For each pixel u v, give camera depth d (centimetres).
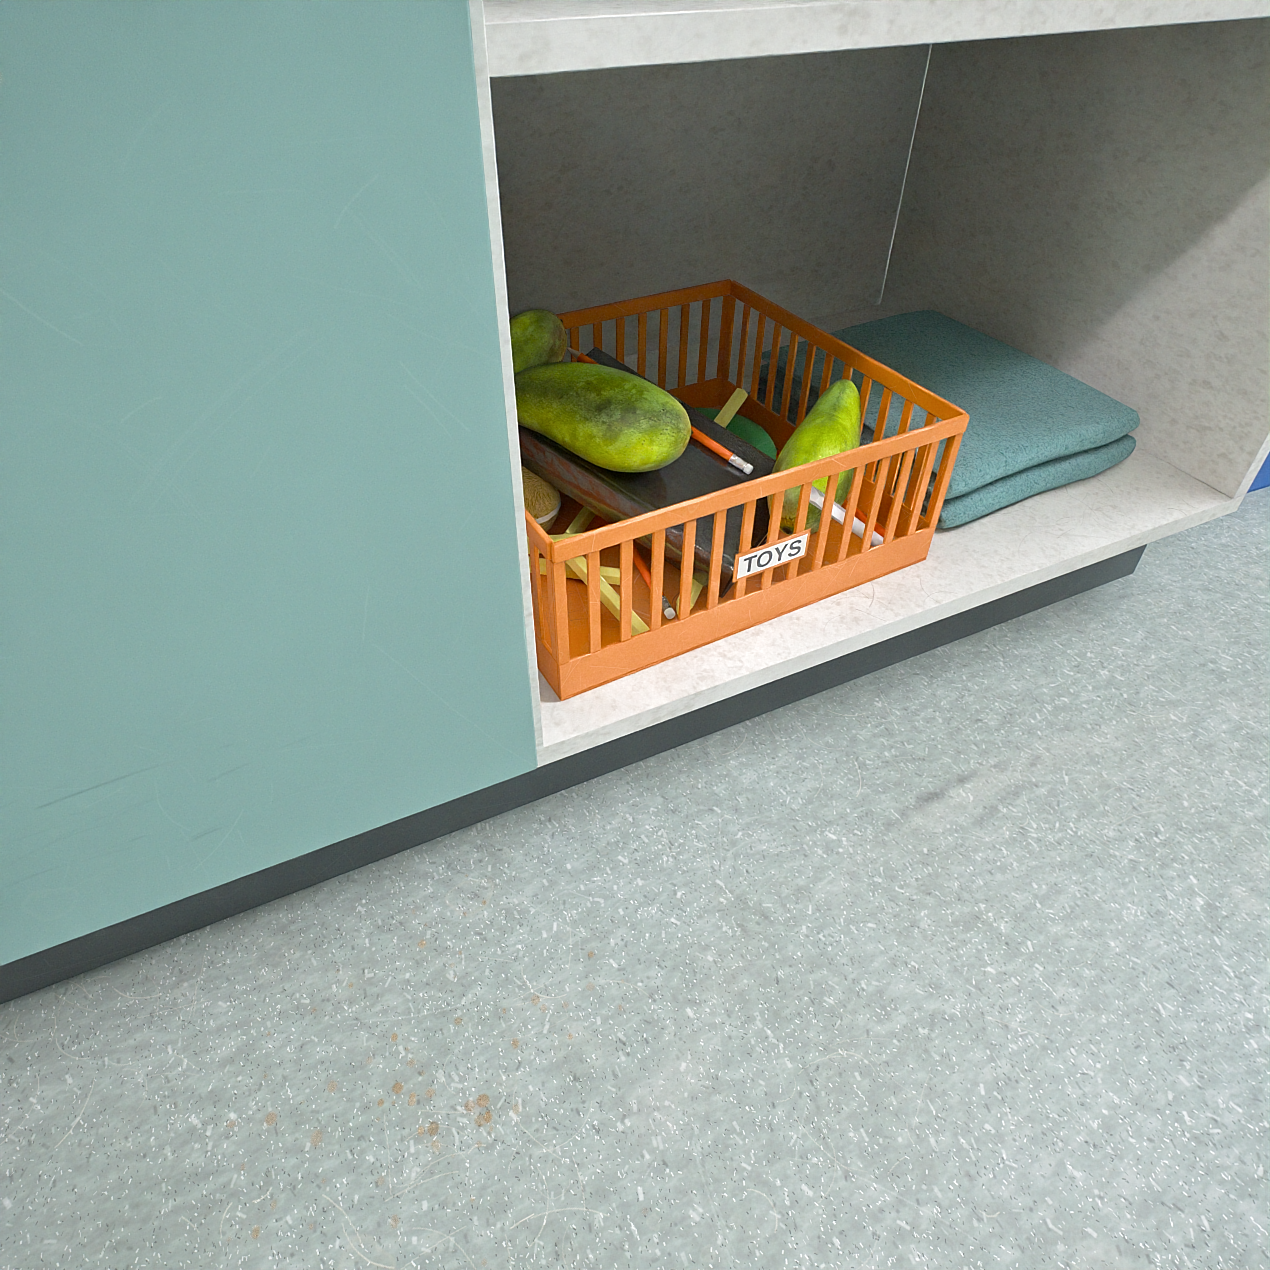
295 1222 46.8
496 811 66.1
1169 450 82.9
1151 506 77.9
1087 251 84.5
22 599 33.7
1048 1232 46.8
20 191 26.4
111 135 26.5
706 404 89.5
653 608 58.2
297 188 29.6
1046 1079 52.7
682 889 62.0
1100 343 86.1
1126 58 76.1
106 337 29.7
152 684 38.5
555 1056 53.4
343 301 32.4
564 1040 54.1
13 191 26.3
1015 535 74.3
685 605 59.7
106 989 56.1
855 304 110.2
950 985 57.0
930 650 81.0
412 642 43.7
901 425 68.8
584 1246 46.1
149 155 27.3
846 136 95.6
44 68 25.0
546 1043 53.9
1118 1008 56.0
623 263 92.8
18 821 39.6
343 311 32.7
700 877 62.8
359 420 35.5
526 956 58.1
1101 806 67.9
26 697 36.2
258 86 27.4
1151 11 45.6
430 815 63.0
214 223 29.1
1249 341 73.8
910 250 104.6
